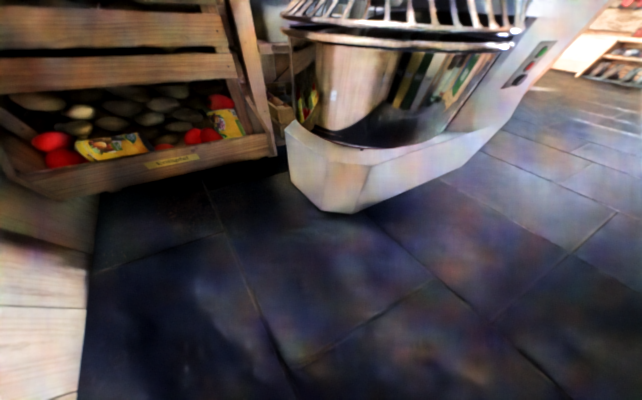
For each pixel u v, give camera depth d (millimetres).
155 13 392
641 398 353
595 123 1333
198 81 544
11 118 426
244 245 542
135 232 557
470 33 229
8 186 402
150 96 523
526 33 364
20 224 385
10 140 429
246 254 523
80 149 479
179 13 406
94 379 340
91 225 551
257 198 675
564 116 1410
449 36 425
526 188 782
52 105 449
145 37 411
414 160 509
